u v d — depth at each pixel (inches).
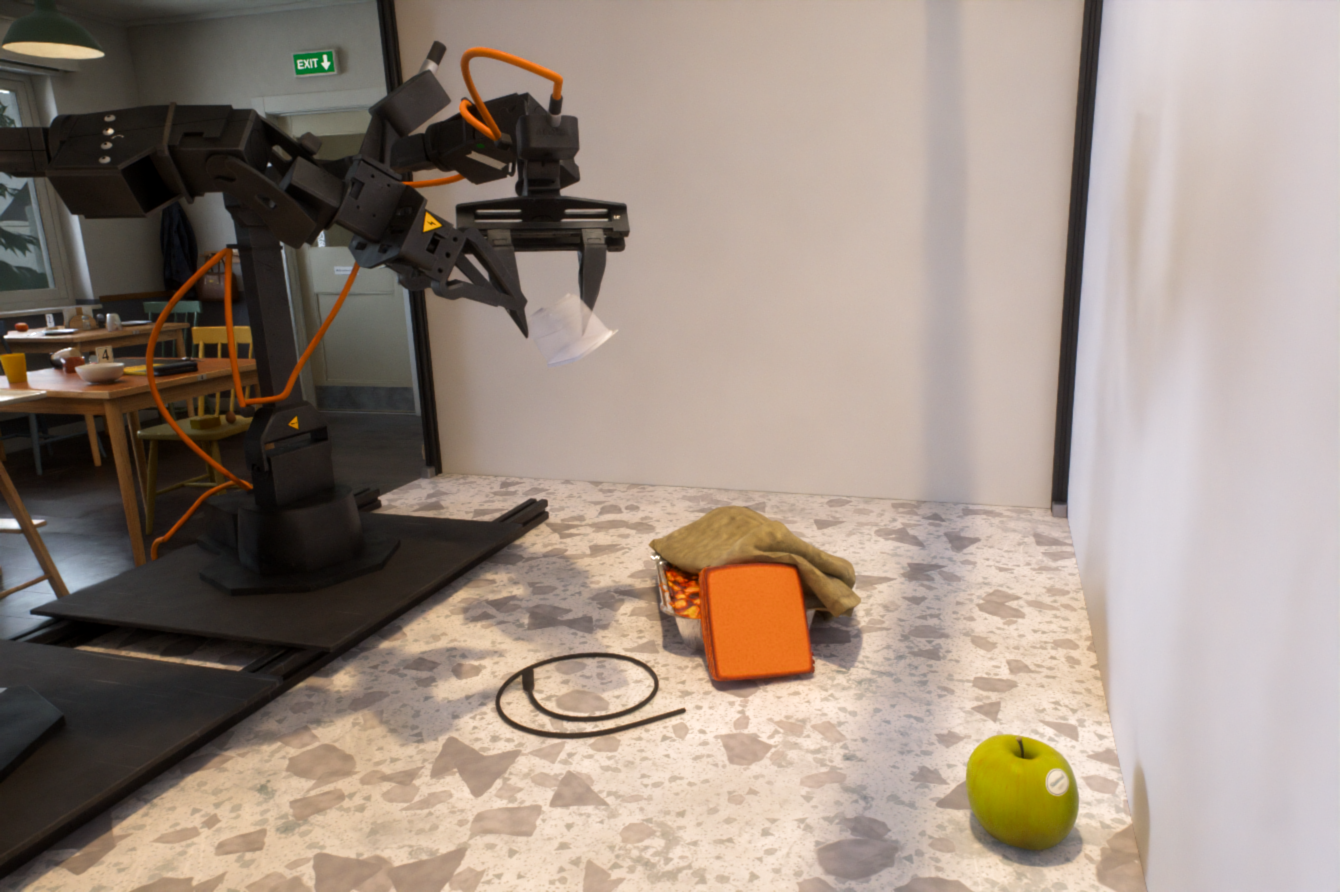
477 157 34.99
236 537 44.87
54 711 30.01
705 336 56.54
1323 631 11.45
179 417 268.52
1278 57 14.64
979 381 51.92
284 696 34.02
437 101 25.98
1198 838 17.62
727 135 53.38
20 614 127.84
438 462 64.67
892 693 32.50
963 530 49.13
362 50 238.04
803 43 50.94
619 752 29.45
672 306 56.79
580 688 33.65
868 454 54.90
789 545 35.10
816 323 54.14
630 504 55.97
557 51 55.54
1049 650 35.33
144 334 221.99
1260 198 15.14
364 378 264.68
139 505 178.79
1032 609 39.03
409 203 25.38
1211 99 19.30
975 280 50.79
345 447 221.92
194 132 23.73
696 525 41.93
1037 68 47.59
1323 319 11.92
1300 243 12.99
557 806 26.84
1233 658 15.49
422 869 24.46
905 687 32.88
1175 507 20.81
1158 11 27.32
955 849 24.46
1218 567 16.71
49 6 132.83
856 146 51.23
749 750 29.29
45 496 187.99
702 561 38.69
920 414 53.38
